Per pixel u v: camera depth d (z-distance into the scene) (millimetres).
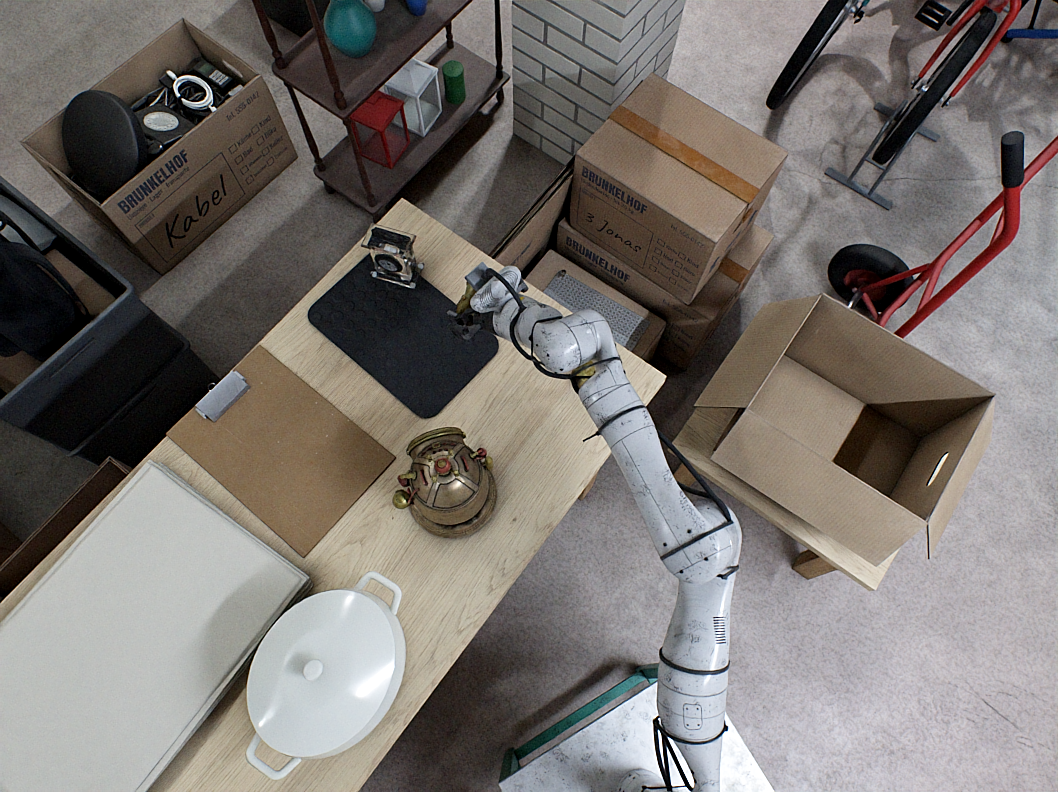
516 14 2091
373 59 1975
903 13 2786
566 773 1312
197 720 1141
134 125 2008
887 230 2447
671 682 968
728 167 1749
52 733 1132
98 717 1140
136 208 2093
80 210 2426
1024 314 2345
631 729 1338
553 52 2116
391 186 2336
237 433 1327
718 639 969
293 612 1101
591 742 1330
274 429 1331
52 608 1196
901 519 1435
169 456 1314
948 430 1637
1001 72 2691
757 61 2694
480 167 2512
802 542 1733
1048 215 2477
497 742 1887
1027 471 2163
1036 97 2653
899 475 1749
